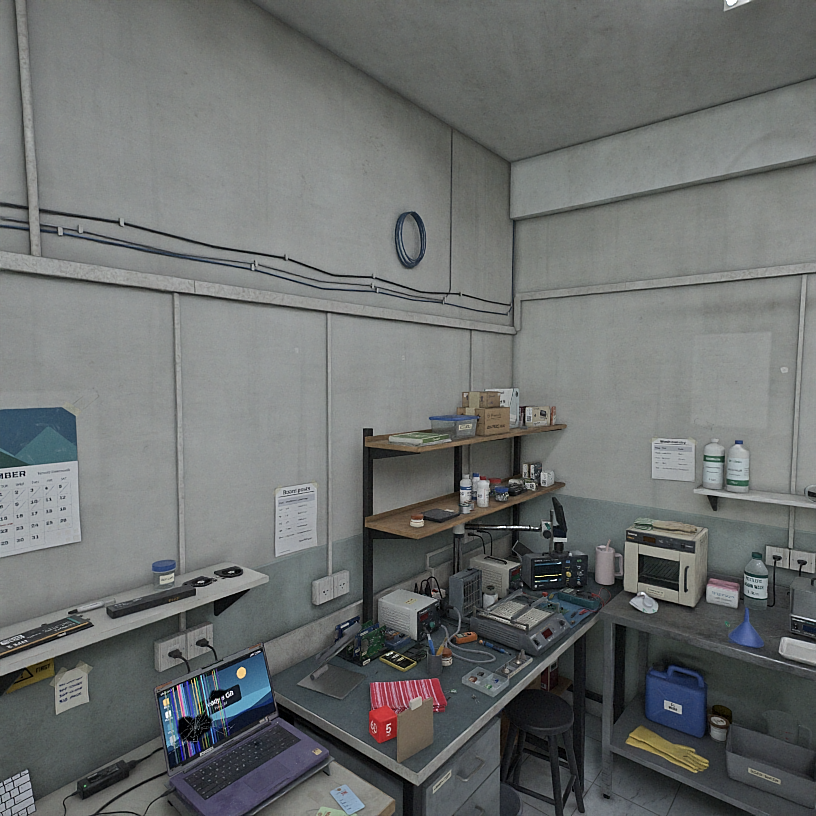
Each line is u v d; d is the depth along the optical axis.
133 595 1.531
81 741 1.512
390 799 1.418
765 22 1.920
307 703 1.786
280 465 1.973
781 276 2.425
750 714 2.583
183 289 1.644
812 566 2.383
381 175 2.310
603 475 2.945
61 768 1.478
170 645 1.657
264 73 1.855
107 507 1.529
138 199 1.557
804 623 2.178
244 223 1.818
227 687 1.575
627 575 2.575
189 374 1.693
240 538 1.860
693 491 2.678
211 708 1.528
